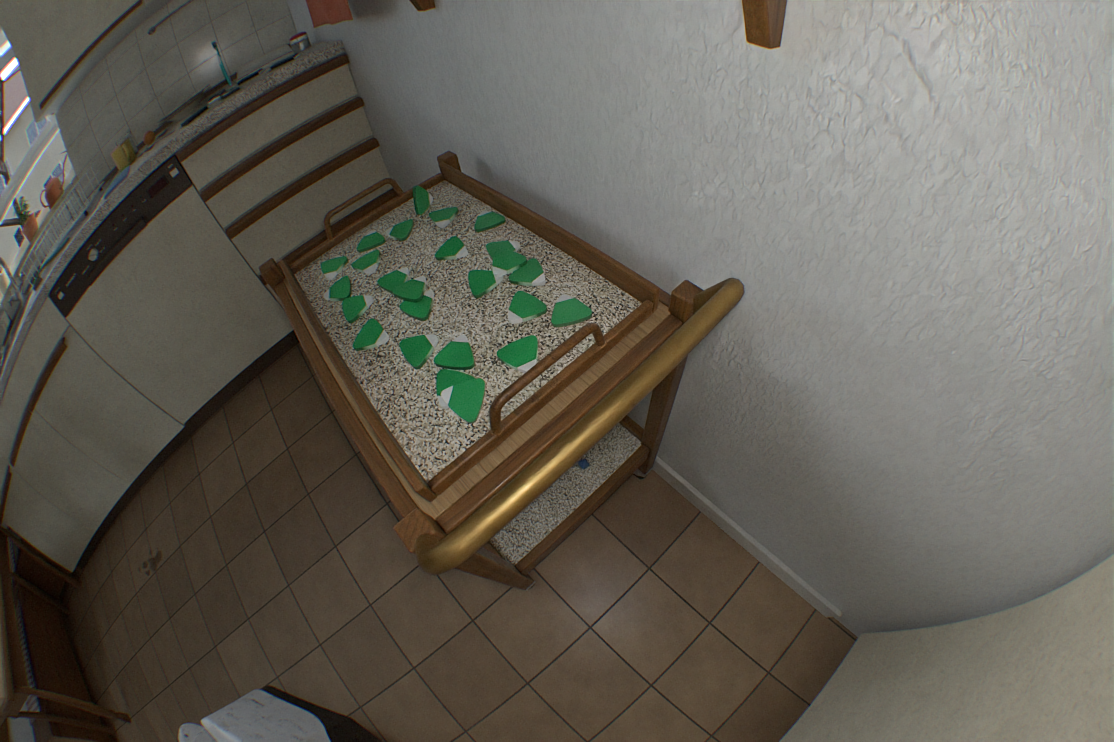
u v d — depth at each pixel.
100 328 0.704
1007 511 0.277
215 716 0.419
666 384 0.613
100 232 0.588
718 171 0.383
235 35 0.870
